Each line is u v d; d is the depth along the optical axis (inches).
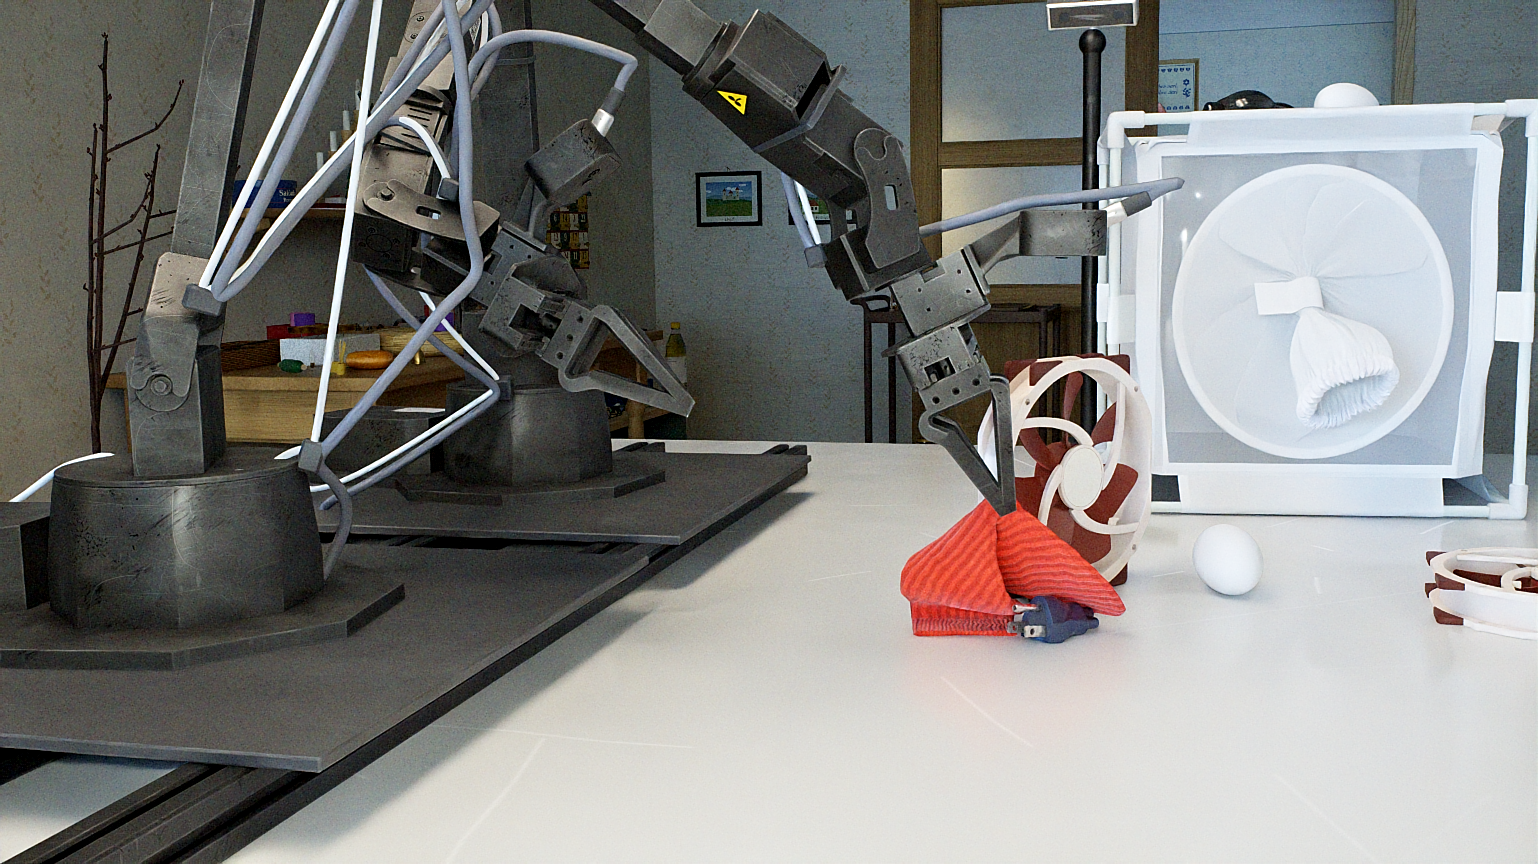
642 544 40.40
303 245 160.12
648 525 41.22
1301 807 24.18
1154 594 38.50
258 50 152.15
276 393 128.88
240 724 24.67
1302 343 46.14
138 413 29.67
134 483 29.22
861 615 36.88
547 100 215.11
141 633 29.18
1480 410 48.10
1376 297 47.78
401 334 144.59
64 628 29.67
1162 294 59.75
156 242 138.50
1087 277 62.32
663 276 255.29
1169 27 403.97
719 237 251.57
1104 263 60.47
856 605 37.89
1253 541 38.15
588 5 227.74
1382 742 27.16
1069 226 32.57
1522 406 46.85
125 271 134.74
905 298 33.63
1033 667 32.22
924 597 34.94
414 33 39.71
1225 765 26.13
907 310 33.65
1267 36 397.26
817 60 31.95
